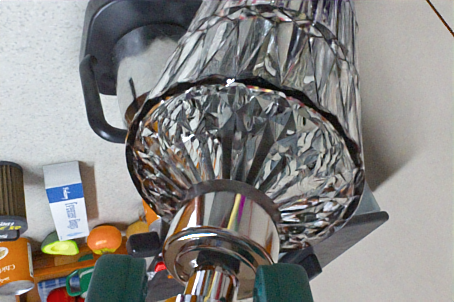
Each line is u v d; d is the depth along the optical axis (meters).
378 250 0.603
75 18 0.580
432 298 0.533
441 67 0.504
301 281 0.105
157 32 0.564
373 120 0.597
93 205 1.009
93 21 0.550
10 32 0.569
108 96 0.722
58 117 0.729
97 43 0.579
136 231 1.119
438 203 0.517
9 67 0.615
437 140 0.513
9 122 0.705
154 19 0.574
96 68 0.615
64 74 0.655
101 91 0.656
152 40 0.557
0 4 0.533
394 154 0.569
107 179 0.934
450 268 0.509
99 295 0.096
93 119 0.490
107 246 1.068
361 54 0.609
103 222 1.096
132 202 1.053
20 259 0.992
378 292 0.608
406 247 0.562
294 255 0.491
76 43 0.614
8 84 0.640
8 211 0.735
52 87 0.669
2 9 0.540
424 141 0.529
